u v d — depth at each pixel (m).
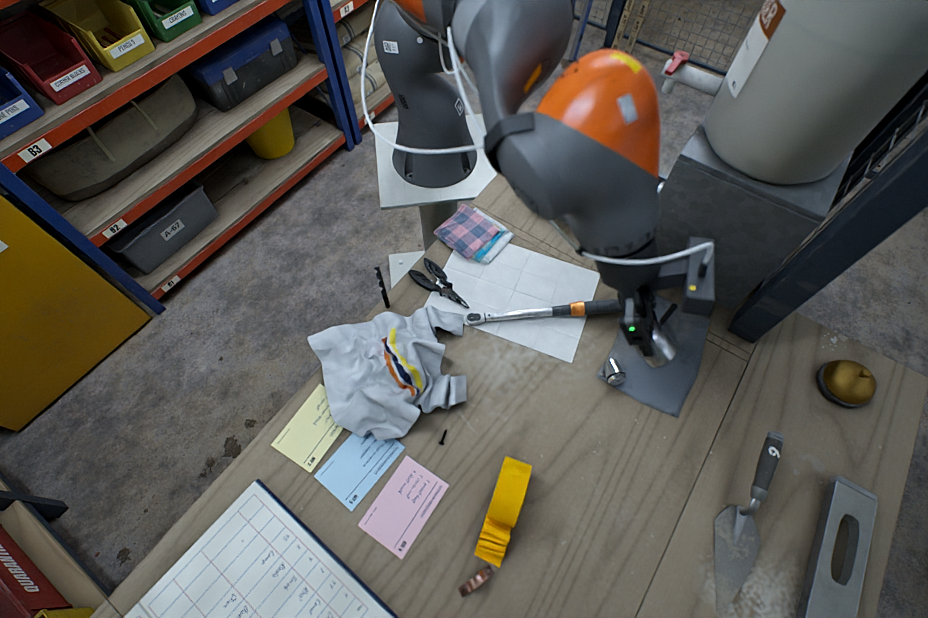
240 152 2.212
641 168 0.473
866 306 1.980
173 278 1.901
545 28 0.509
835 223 0.646
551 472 0.761
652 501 0.741
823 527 0.710
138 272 1.881
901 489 0.752
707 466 0.767
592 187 0.471
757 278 0.820
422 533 0.716
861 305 1.982
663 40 2.888
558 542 0.711
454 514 0.729
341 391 0.805
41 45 1.406
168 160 1.700
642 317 0.608
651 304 0.649
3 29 1.318
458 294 0.921
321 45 1.914
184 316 1.933
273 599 0.659
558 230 0.586
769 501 0.742
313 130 2.288
